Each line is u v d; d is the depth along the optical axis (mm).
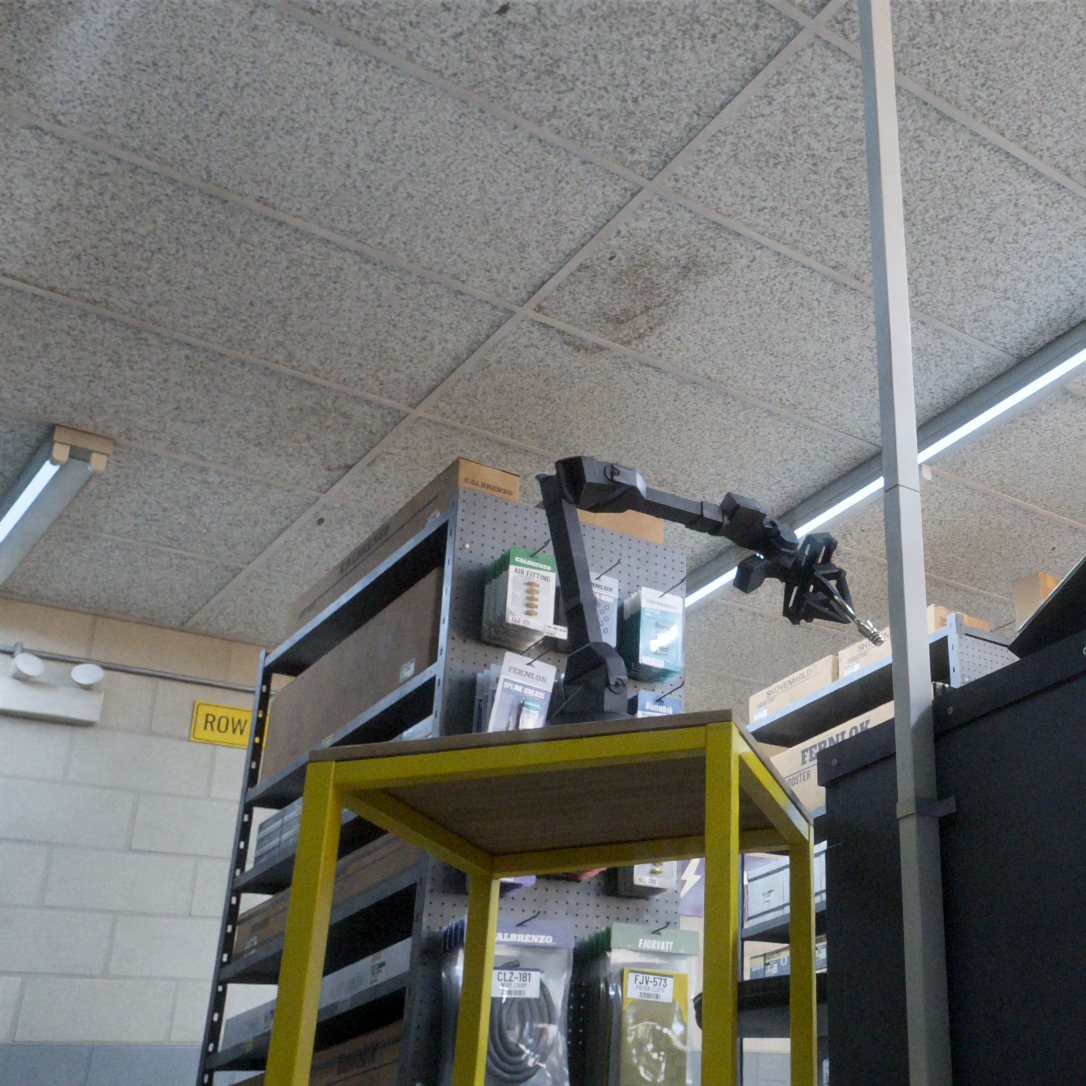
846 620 2152
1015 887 1715
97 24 2891
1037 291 3842
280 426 4189
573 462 1990
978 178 3428
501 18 2924
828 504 4711
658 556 3883
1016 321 3958
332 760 1673
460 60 3014
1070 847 1664
